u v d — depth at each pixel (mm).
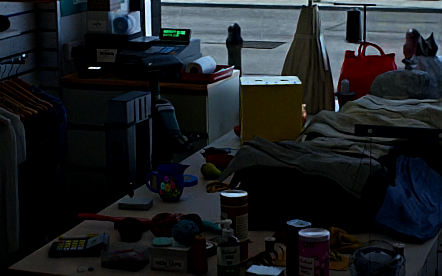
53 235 5788
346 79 5468
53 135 4849
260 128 4513
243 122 4505
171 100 5323
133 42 5504
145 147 4953
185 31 5548
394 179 3922
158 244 3151
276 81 4537
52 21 5502
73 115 5531
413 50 7367
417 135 2115
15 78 4856
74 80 5483
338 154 3741
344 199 3508
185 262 3133
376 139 4087
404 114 4584
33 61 5528
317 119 4321
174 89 5356
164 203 3854
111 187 4870
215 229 3492
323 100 5493
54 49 5548
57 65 5543
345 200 3507
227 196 3148
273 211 3527
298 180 3553
